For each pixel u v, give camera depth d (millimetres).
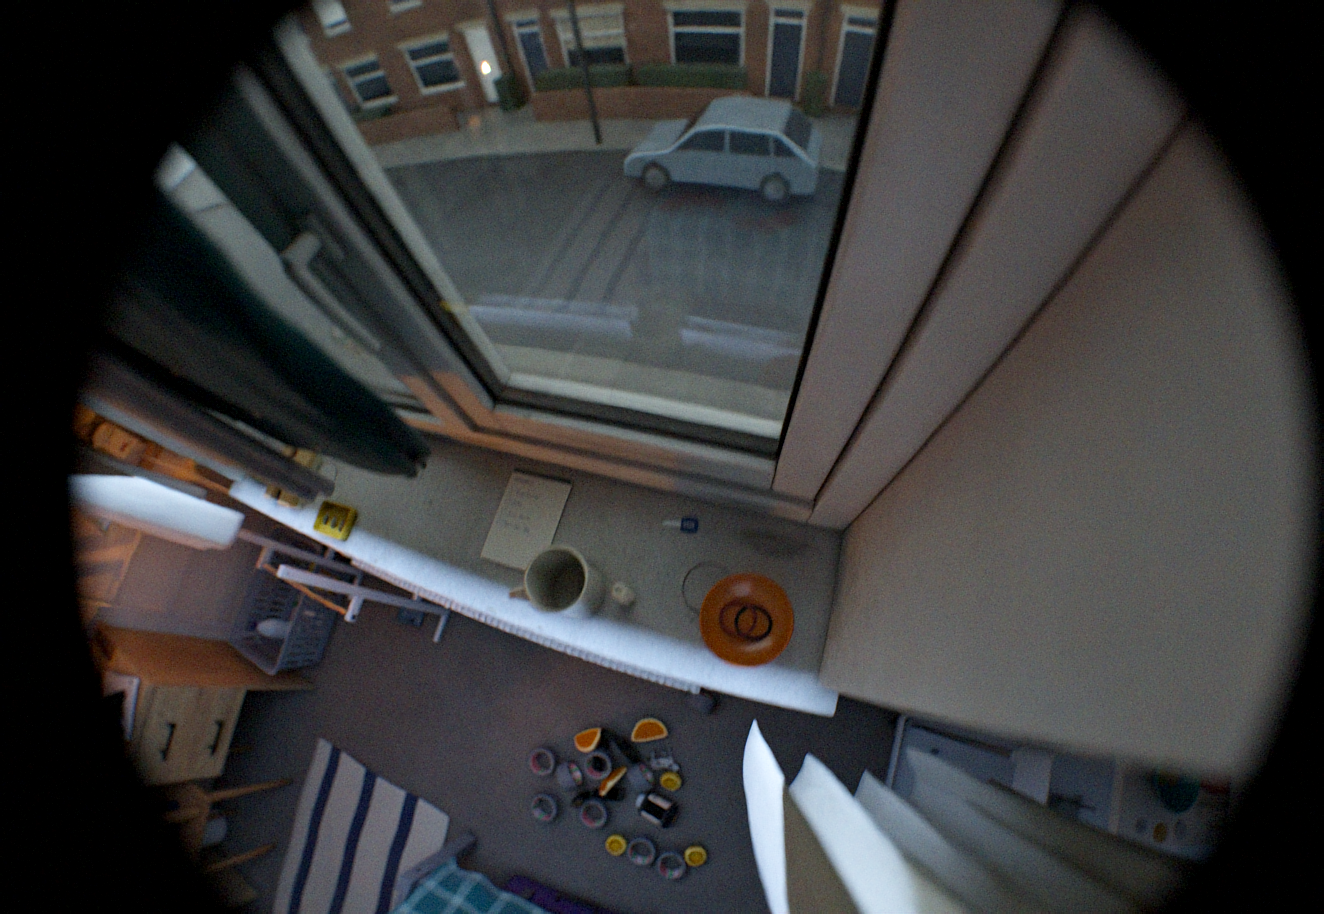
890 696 280
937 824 361
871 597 388
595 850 1218
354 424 272
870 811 397
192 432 323
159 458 682
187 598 1182
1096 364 139
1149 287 110
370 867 1160
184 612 1170
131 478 421
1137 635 99
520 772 1326
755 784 330
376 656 1492
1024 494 182
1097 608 119
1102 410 134
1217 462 81
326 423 274
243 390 264
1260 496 67
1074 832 209
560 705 1418
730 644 518
